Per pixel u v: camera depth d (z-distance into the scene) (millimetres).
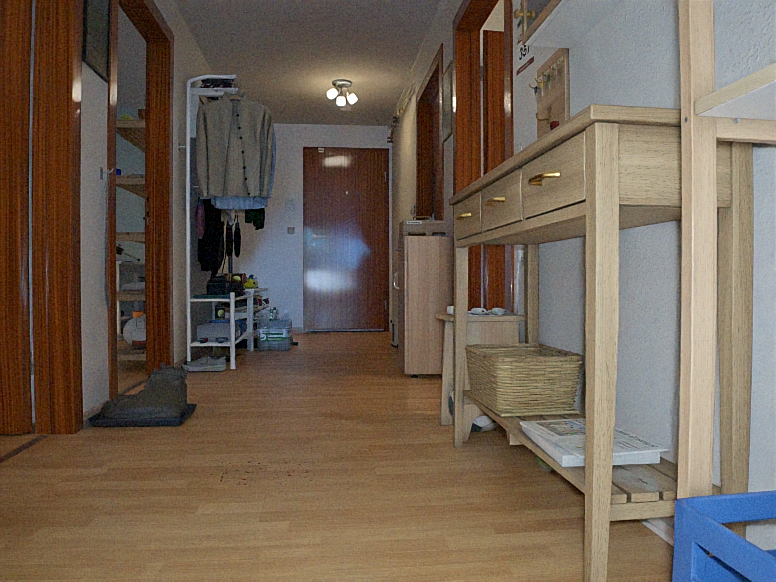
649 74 1355
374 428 2278
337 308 6625
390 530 1334
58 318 2135
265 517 1405
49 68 2113
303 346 5166
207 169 3824
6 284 2093
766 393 990
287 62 4692
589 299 971
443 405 2319
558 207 1101
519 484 1637
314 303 6595
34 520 1355
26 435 2118
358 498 1535
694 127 710
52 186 2124
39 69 2102
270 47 4380
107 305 2471
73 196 2150
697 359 716
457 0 3340
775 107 667
